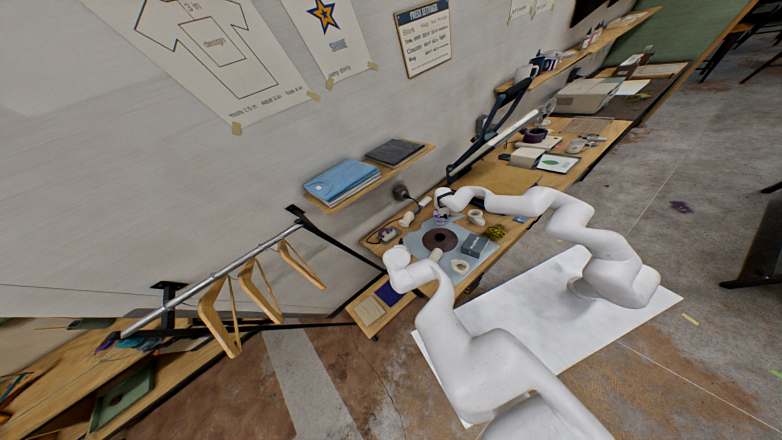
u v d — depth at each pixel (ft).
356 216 3.528
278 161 2.154
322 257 3.612
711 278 4.045
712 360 3.304
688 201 5.265
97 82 1.220
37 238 1.433
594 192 6.187
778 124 6.273
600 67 7.049
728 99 7.648
